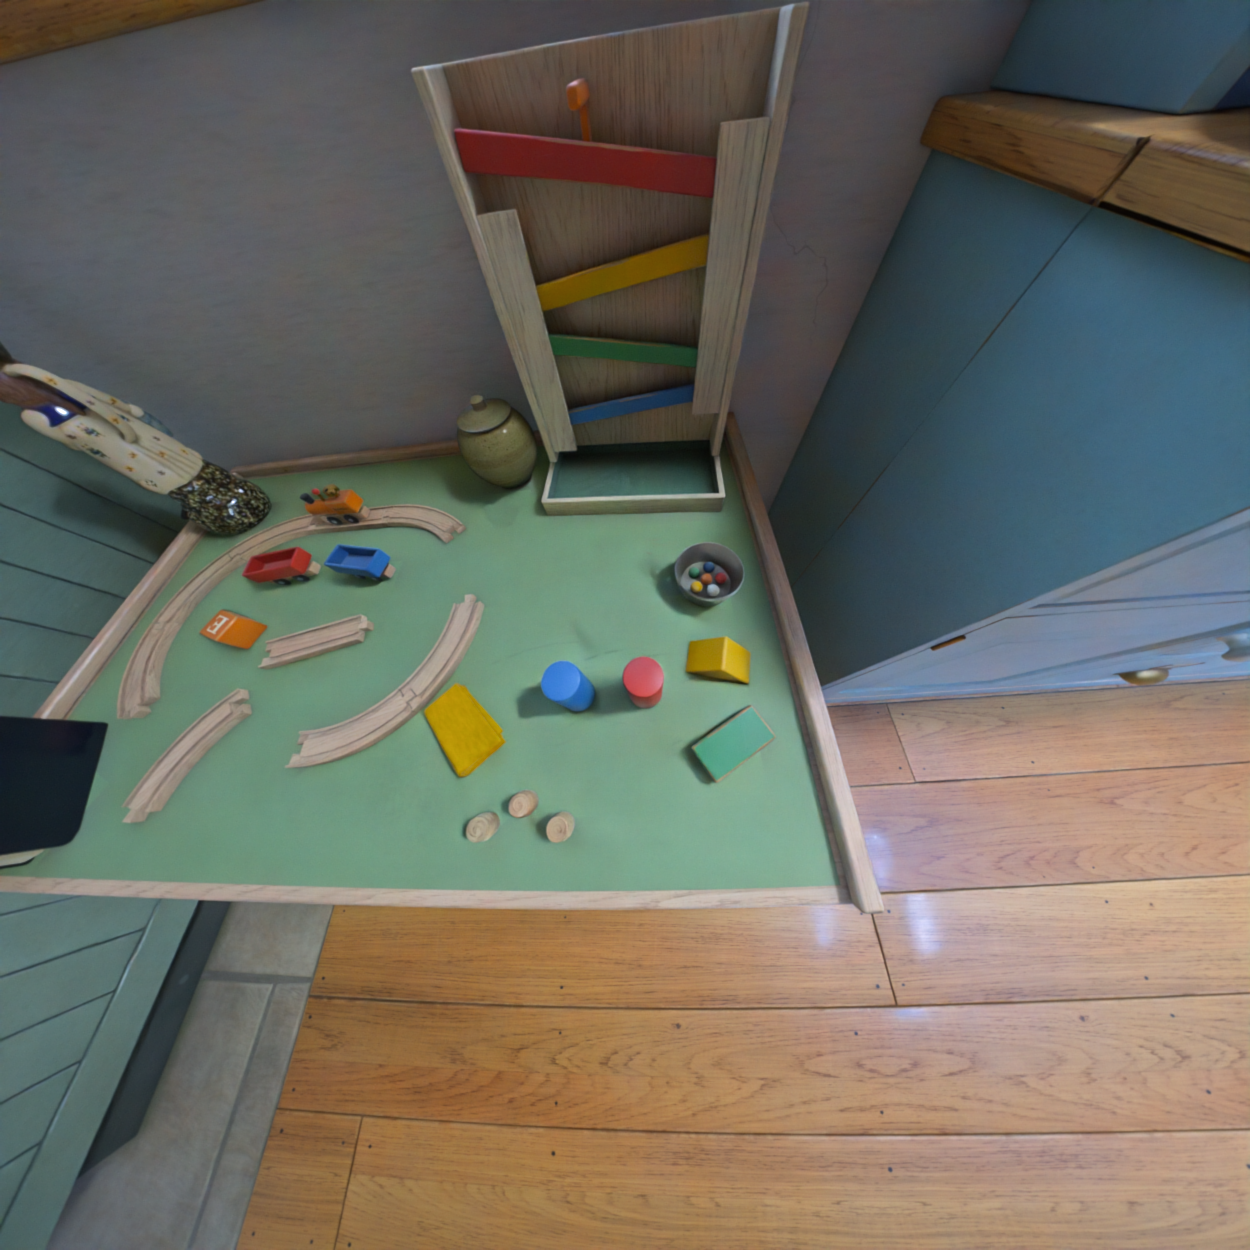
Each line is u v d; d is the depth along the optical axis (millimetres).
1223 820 652
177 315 403
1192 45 171
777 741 321
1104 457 205
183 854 313
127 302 387
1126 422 194
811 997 592
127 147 287
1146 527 189
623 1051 579
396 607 437
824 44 256
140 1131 569
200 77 258
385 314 415
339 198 324
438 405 531
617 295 339
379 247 358
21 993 450
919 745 778
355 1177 528
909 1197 475
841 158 311
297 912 719
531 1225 492
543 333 345
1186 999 542
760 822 290
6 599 466
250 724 374
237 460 608
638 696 278
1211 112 180
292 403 515
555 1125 542
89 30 228
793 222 351
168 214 325
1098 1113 494
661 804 304
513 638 400
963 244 283
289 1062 604
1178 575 222
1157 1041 523
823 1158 501
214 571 485
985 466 282
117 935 542
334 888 291
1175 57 177
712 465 495
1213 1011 532
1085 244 205
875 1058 548
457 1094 568
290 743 359
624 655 378
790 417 572
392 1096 572
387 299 401
